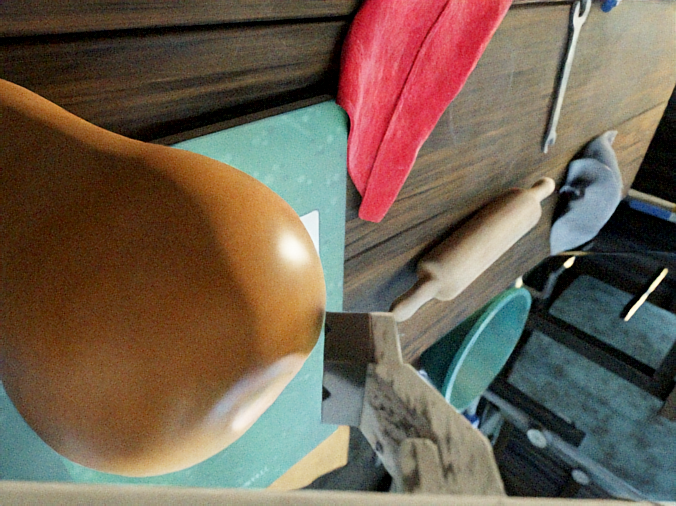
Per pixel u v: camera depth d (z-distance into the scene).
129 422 0.075
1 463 0.190
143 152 0.092
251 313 0.080
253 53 0.207
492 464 0.068
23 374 0.074
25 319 0.073
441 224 0.402
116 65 0.171
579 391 1.758
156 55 0.179
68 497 0.054
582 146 0.567
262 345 0.083
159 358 0.074
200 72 0.194
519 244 0.564
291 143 0.223
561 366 1.803
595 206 0.582
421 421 0.074
